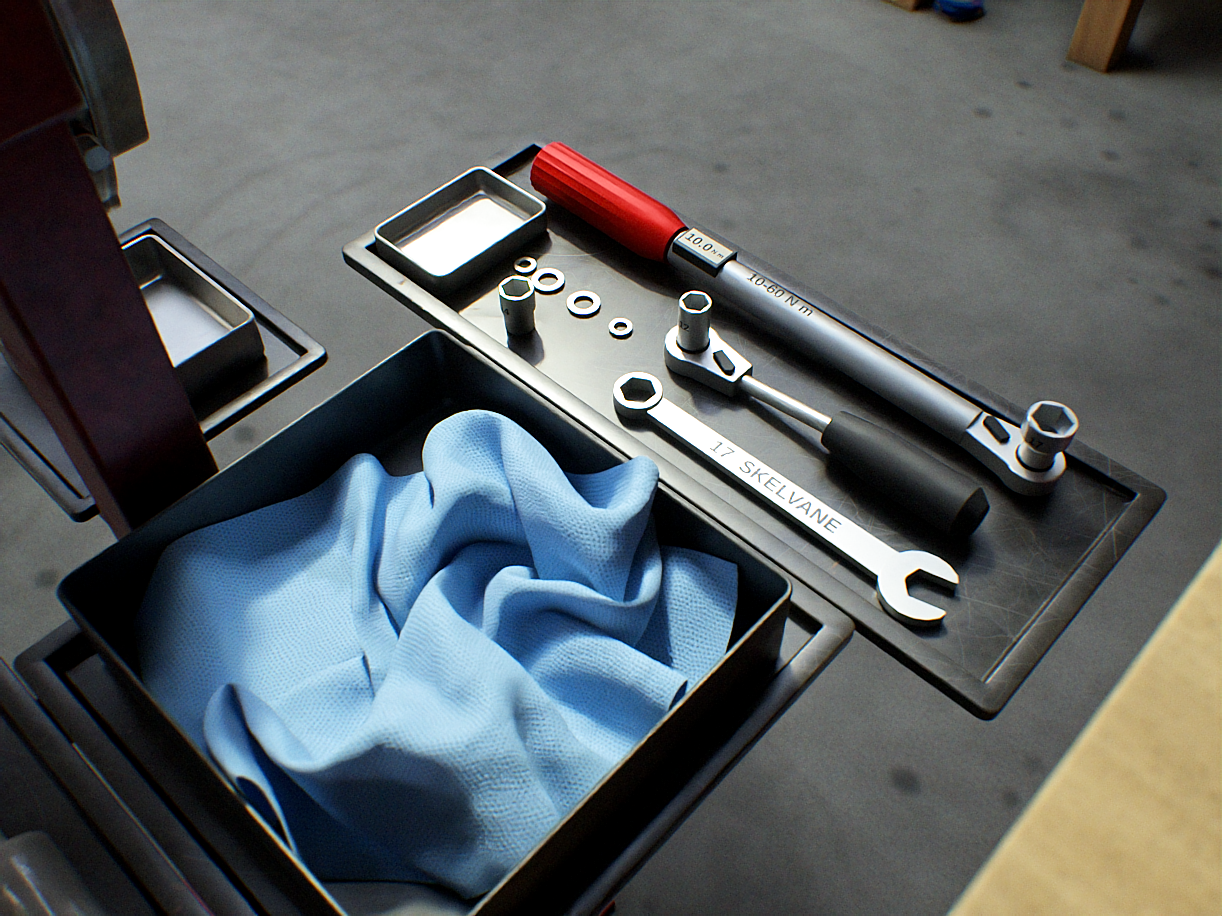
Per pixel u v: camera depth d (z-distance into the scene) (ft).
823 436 1.935
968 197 5.475
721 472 1.963
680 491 1.901
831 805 3.560
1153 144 5.733
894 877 3.416
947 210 5.413
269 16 6.581
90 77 1.715
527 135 2.541
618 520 1.631
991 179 5.562
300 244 5.292
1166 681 0.912
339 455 1.921
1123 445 4.481
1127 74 6.134
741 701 1.687
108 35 1.696
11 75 1.246
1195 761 0.869
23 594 4.079
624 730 1.618
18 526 4.271
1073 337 4.865
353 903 1.493
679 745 1.575
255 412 4.627
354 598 1.687
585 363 2.131
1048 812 0.844
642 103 5.995
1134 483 1.903
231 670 1.659
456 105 5.997
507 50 6.331
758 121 5.885
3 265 1.375
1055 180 5.553
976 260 5.184
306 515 1.881
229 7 6.648
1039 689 3.809
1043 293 5.041
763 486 1.910
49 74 1.276
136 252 2.476
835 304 2.185
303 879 1.393
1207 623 0.946
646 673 1.576
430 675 1.551
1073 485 1.939
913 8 6.540
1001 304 4.998
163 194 5.537
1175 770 0.864
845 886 3.400
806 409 1.977
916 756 3.661
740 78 6.137
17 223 1.360
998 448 1.916
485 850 1.455
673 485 1.908
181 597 1.678
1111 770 0.865
